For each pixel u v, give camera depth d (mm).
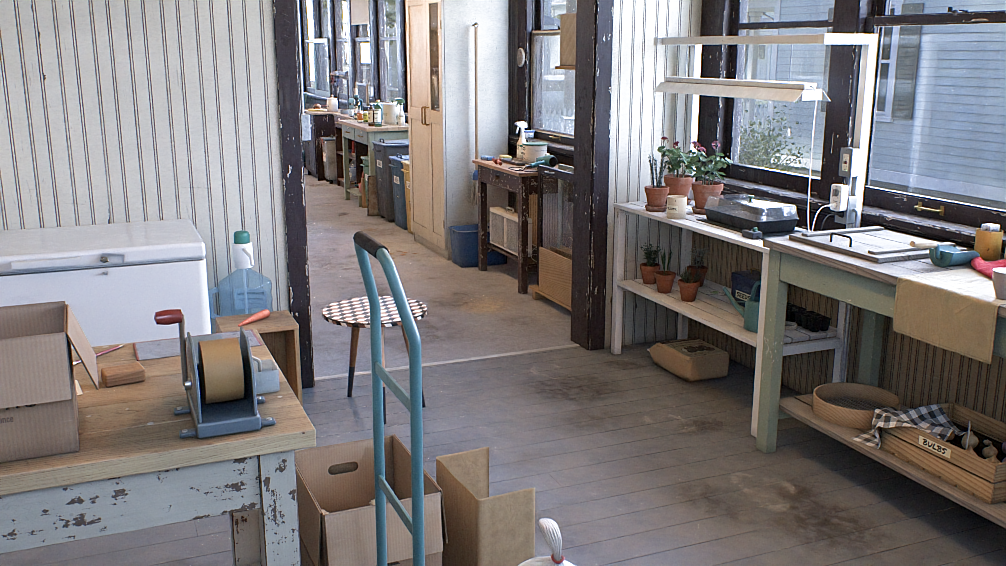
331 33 12551
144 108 4018
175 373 2206
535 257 6452
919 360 3801
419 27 7345
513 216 6441
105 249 3477
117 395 2066
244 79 4146
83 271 3460
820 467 3689
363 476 2815
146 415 1953
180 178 4136
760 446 3840
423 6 7187
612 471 3655
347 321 4008
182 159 4121
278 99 4208
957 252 3273
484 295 6259
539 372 4771
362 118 9547
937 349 3712
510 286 6495
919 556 3043
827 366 4303
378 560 2323
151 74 3999
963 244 3507
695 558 3031
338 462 2773
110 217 4064
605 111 4832
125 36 3930
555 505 3383
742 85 4161
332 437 3975
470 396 4443
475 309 5923
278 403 2019
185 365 1902
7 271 3363
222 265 4288
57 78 3869
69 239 3649
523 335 5386
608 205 4977
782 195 4385
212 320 4325
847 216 3870
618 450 3846
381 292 6336
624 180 4981
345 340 5295
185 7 3992
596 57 4748
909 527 3227
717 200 4543
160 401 2030
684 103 5016
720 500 3420
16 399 1679
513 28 7210
